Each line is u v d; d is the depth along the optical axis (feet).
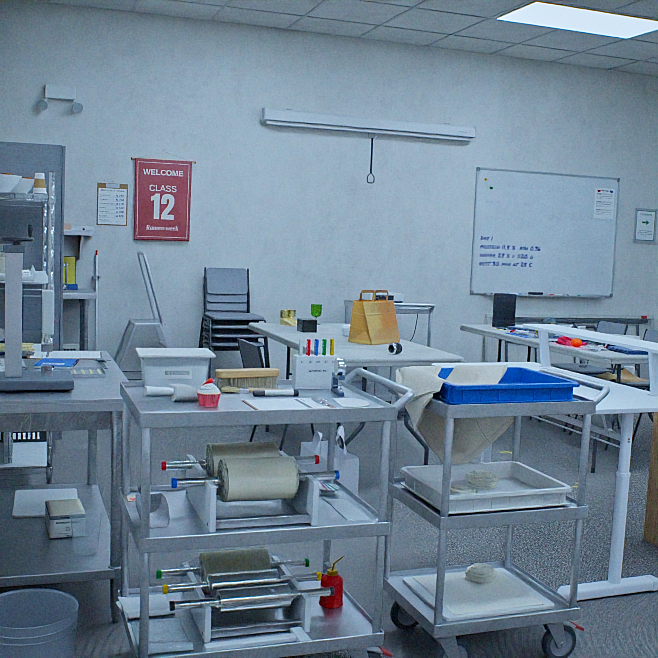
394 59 24.206
